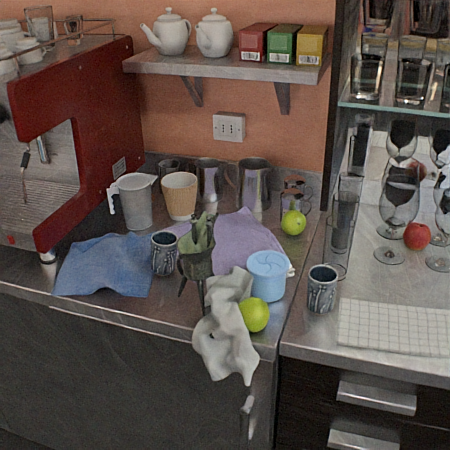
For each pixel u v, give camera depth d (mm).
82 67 1133
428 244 1230
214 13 1173
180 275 1146
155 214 1390
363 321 992
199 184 1415
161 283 1122
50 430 1526
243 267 1165
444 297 1051
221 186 1443
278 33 1100
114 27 1281
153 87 1462
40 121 1023
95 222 1360
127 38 1304
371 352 923
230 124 1397
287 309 1037
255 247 1225
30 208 1288
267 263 1047
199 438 1203
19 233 1102
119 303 1064
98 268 1162
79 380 1246
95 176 1269
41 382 1373
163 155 1559
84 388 1259
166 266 1119
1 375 1440
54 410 1439
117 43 1261
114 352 1125
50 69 1023
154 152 1571
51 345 1248
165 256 1101
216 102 1421
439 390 922
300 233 1289
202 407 1126
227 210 1400
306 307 1040
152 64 1184
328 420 1073
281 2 1214
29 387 1416
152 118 1519
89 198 1258
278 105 1364
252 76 1119
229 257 1200
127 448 1359
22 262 1201
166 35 1199
